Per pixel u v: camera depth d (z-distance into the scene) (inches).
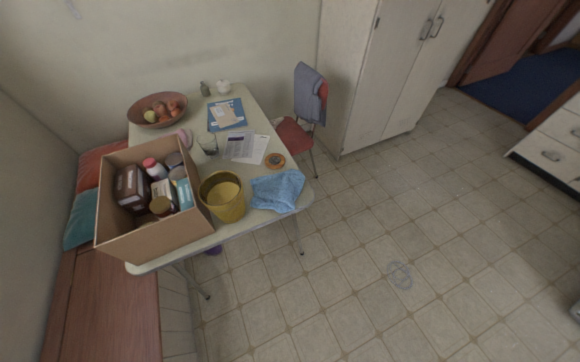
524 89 101.01
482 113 91.00
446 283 51.41
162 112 45.85
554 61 116.61
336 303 49.64
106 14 40.74
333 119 68.87
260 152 40.21
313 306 49.43
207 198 28.44
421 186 69.00
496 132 83.43
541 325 45.79
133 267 27.95
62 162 50.79
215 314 49.13
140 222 31.83
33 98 45.35
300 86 53.44
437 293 50.18
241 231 30.54
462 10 48.85
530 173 70.68
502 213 62.17
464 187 68.19
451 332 45.59
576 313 44.98
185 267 55.87
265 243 59.11
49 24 38.74
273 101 71.01
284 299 50.52
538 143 65.09
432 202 65.23
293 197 30.86
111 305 35.39
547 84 102.94
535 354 42.95
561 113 58.73
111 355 31.36
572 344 43.70
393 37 46.47
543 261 53.71
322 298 50.37
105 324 33.77
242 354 44.55
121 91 51.03
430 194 67.02
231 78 59.60
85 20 40.20
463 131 84.45
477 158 75.52
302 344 45.22
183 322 43.89
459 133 83.82
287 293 51.28
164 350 34.27
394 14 42.50
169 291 42.97
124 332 33.03
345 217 63.14
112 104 52.26
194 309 49.90
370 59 48.31
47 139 48.93
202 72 55.35
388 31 44.83
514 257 54.54
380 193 67.90
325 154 79.33
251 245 58.90
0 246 32.44
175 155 34.46
